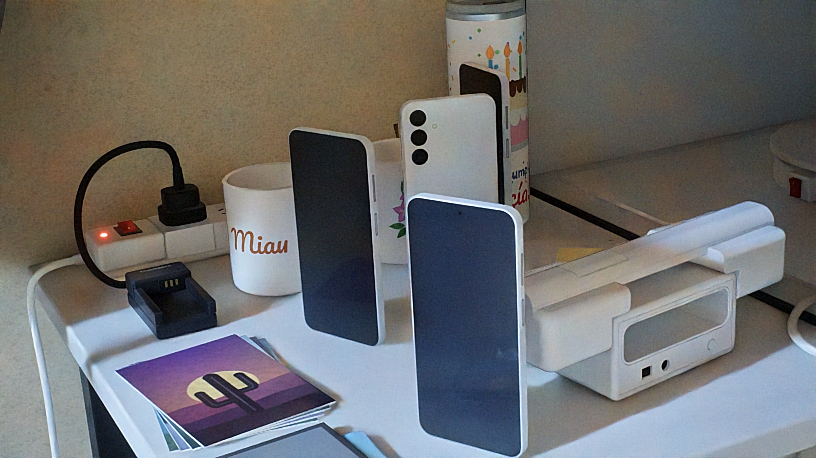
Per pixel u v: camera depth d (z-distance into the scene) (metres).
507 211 0.730
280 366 0.922
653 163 1.335
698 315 0.909
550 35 1.297
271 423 0.839
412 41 1.292
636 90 1.366
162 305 1.022
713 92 1.415
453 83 1.163
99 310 1.057
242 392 0.885
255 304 1.051
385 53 1.282
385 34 1.276
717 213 0.917
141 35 1.164
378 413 0.854
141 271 1.052
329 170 0.927
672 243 0.870
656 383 0.864
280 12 1.219
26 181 1.153
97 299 1.081
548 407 0.849
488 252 0.747
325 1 1.237
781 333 0.941
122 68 1.164
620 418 0.829
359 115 1.288
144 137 1.192
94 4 1.137
